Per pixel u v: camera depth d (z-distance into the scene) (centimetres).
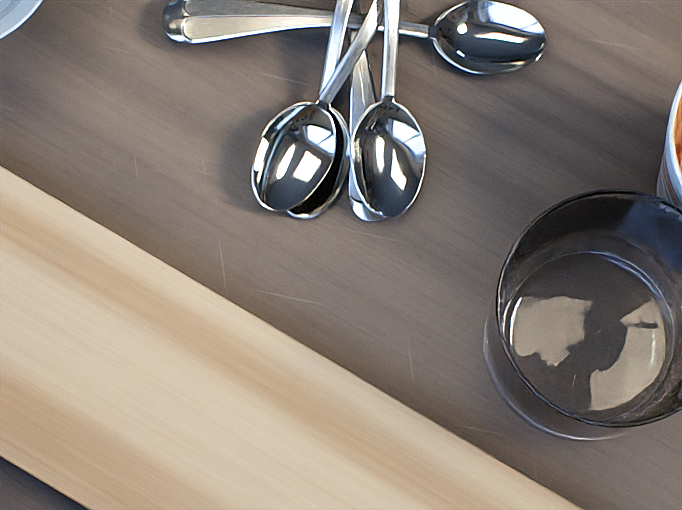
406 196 73.2
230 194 74.2
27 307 72.0
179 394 71.6
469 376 73.3
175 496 71.2
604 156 74.2
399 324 73.6
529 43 74.4
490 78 74.6
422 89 74.6
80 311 72.0
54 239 72.3
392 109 72.9
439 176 74.2
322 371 71.6
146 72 74.8
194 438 71.4
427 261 73.8
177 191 74.2
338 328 73.6
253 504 71.1
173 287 72.0
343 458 71.3
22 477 73.1
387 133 73.4
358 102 73.3
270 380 71.6
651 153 74.2
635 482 72.8
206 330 71.8
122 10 75.0
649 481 72.8
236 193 74.2
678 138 70.5
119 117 74.6
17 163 74.4
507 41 74.6
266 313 73.7
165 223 74.1
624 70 74.6
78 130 74.5
